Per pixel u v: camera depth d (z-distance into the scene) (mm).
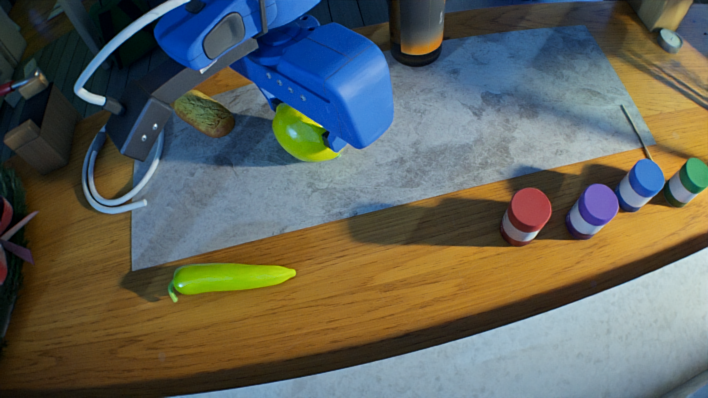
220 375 345
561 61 490
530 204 356
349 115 286
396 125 448
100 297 367
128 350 348
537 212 353
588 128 451
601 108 463
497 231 404
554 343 313
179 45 222
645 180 367
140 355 347
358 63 278
